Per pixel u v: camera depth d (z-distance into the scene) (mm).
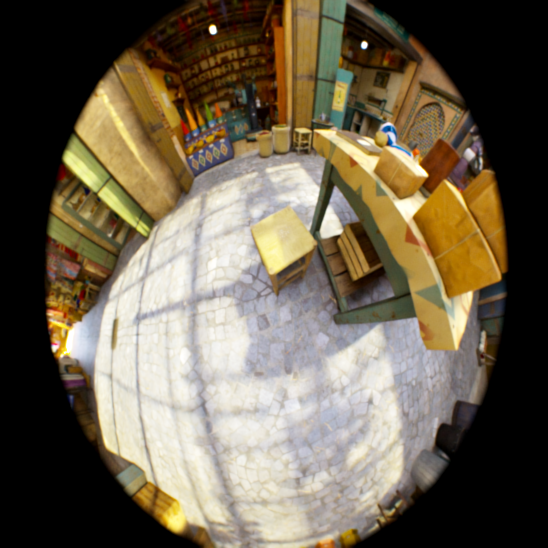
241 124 2243
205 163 1853
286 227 597
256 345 791
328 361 701
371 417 468
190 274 1054
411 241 154
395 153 146
